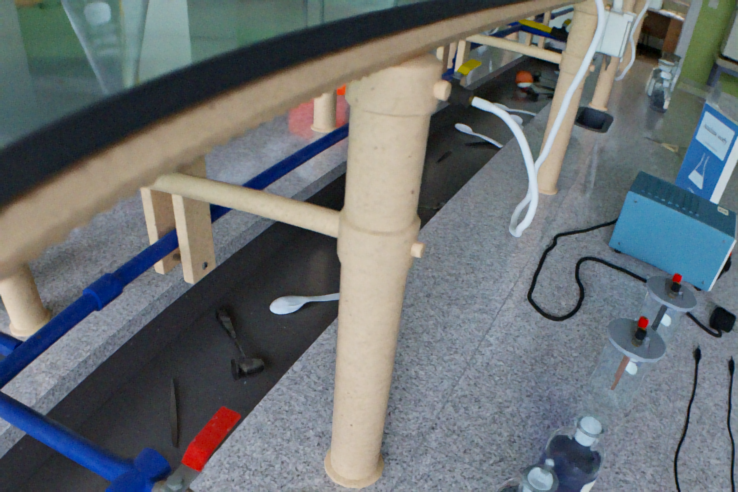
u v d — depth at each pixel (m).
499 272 0.937
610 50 0.850
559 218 1.084
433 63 0.311
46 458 0.784
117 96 0.153
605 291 0.930
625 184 1.243
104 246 0.949
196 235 0.621
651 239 0.950
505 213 1.075
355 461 0.629
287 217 0.451
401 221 0.402
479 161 1.465
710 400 0.782
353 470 0.642
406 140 0.348
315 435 0.701
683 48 3.893
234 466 0.668
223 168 1.147
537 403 0.752
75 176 0.155
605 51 0.857
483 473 0.677
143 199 0.594
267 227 1.045
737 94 3.930
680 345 0.857
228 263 0.988
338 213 0.437
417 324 0.837
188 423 0.837
